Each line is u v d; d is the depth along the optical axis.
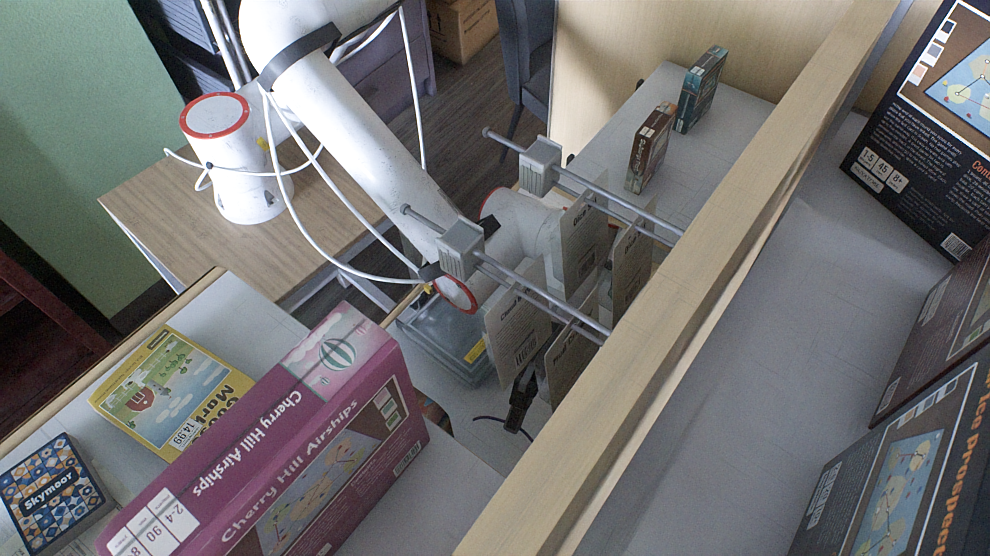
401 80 2.370
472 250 0.550
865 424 0.553
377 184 0.778
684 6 0.837
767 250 0.661
